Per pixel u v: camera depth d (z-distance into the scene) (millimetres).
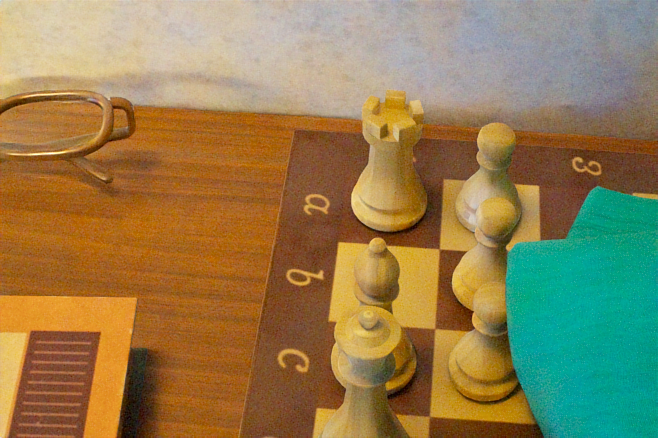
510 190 460
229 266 487
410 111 443
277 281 452
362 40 520
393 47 521
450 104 542
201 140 538
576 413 349
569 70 520
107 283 481
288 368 425
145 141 538
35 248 495
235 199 513
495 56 519
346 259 460
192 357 456
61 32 534
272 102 552
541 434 404
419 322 438
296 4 510
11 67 552
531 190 484
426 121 551
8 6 526
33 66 550
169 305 473
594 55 512
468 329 436
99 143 482
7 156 477
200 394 444
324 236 468
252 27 521
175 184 519
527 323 375
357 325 345
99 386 408
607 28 501
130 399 440
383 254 379
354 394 363
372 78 535
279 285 451
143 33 530
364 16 511
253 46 529
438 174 491
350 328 345
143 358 453
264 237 498
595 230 461
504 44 514
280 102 551
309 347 431
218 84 547
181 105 559
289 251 463
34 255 492
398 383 412
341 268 456
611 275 361
